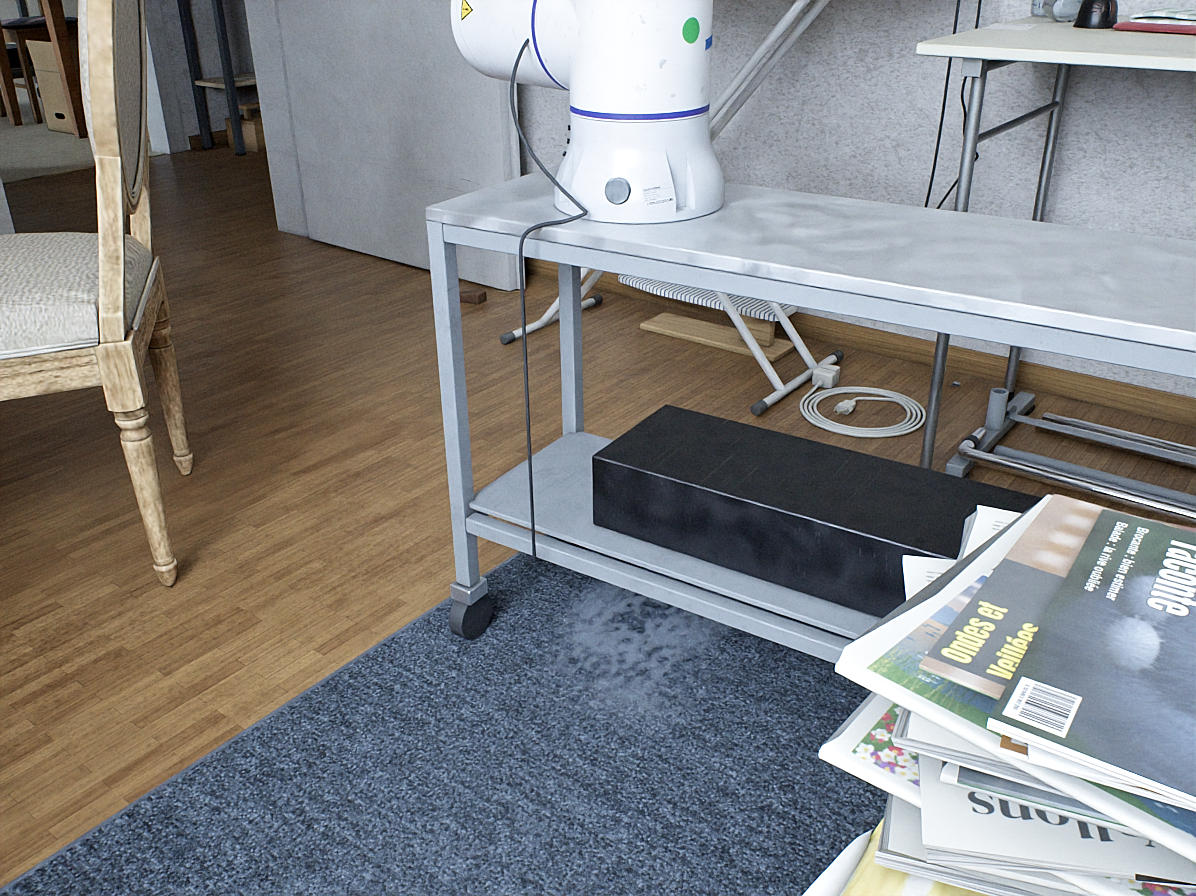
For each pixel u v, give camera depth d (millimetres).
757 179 2524
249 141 4780
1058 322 905
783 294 1041
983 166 2191
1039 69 2061
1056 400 2239
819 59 2325
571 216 1209
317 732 1355
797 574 1222
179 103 4757
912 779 499
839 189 2405
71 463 2051
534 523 1315
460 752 1318
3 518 1865
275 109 3349
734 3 2401
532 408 2246
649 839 1190
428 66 2821
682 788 1258
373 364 2481
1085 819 458
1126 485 1872
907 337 2423
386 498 1908
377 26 2893
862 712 541
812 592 1220
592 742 1331
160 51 4613
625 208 1166
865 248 1076
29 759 1326
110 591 1656
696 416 1428
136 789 1277
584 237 1147
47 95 5238
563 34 1158
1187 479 1923
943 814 465
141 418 1530
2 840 1209
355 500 1903
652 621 1556
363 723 1369
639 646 1503
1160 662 478
